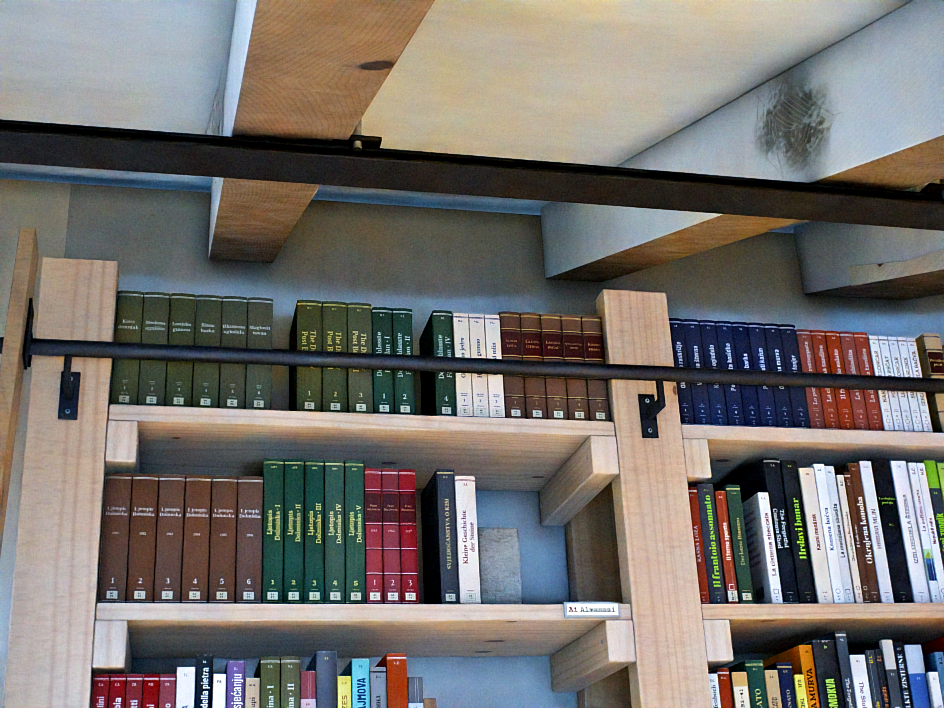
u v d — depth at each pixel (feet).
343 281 8.083
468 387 6.866
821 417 7.281
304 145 4.364
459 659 7.320
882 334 8.837
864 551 7.028
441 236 8.364
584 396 7.001
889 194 4.861
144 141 4.205
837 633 6.796
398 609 6.285
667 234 6.301
